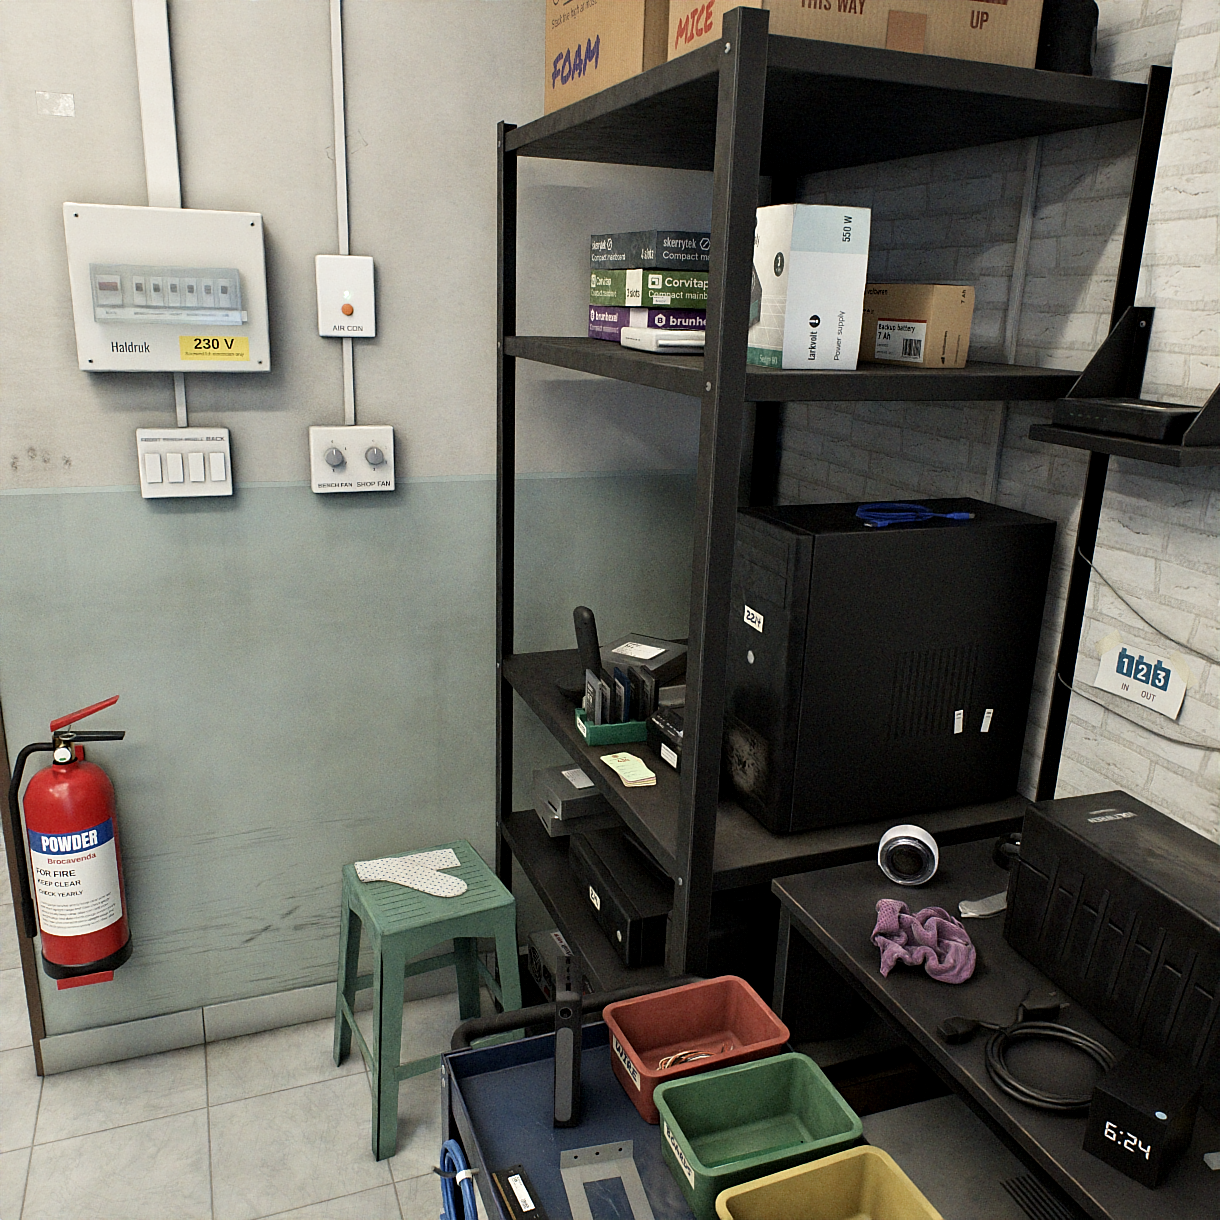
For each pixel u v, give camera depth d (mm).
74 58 1697
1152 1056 953
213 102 1783
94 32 1698
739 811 1528
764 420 2224
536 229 2031
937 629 1451
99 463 1869
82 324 1736
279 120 1825
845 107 1320
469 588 2179
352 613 2105
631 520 2268
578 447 2181
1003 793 1581
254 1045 2232
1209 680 1249
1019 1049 1056
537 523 2193
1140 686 1339
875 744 1467
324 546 2049
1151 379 1293
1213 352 1213
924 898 1320
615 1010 1207
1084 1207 891
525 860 2072
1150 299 1286
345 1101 2087
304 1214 1831
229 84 1784
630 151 1789
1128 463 1334
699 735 1298
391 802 2245
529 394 2114
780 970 1371
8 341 1770
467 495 2124
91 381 1830
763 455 2246
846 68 1138
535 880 2015
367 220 1919
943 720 1500
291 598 2054
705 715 1294
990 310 1625
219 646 2029
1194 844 1100
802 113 1372
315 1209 1841
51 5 1668
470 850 2140
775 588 1390
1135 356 1309
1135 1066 940
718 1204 948
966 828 1509
